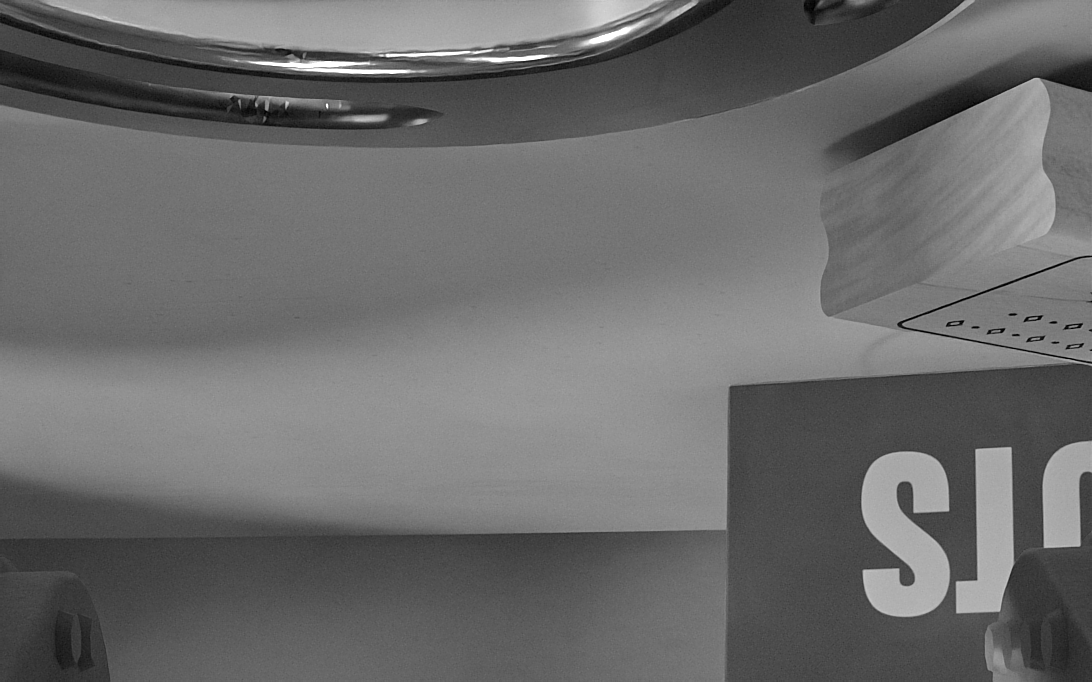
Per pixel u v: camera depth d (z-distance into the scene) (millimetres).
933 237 259
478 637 559
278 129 254
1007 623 114
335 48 238
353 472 472
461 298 350
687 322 359
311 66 238
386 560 570
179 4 235
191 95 251
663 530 524
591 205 307
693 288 342
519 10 236
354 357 385
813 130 277
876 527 379
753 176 294
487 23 237
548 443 442
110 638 580
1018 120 249
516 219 313
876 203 270
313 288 347
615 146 285
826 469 385
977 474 375
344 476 476
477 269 336
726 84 238
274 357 386
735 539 386
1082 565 108
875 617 374
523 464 461
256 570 577
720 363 382
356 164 294
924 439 380
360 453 455
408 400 412
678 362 382
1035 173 245
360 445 448
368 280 342
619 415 419
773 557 383
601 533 560
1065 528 368
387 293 349
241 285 347
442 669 558
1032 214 245
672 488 479
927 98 266
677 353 377
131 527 539
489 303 352
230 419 430
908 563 375
